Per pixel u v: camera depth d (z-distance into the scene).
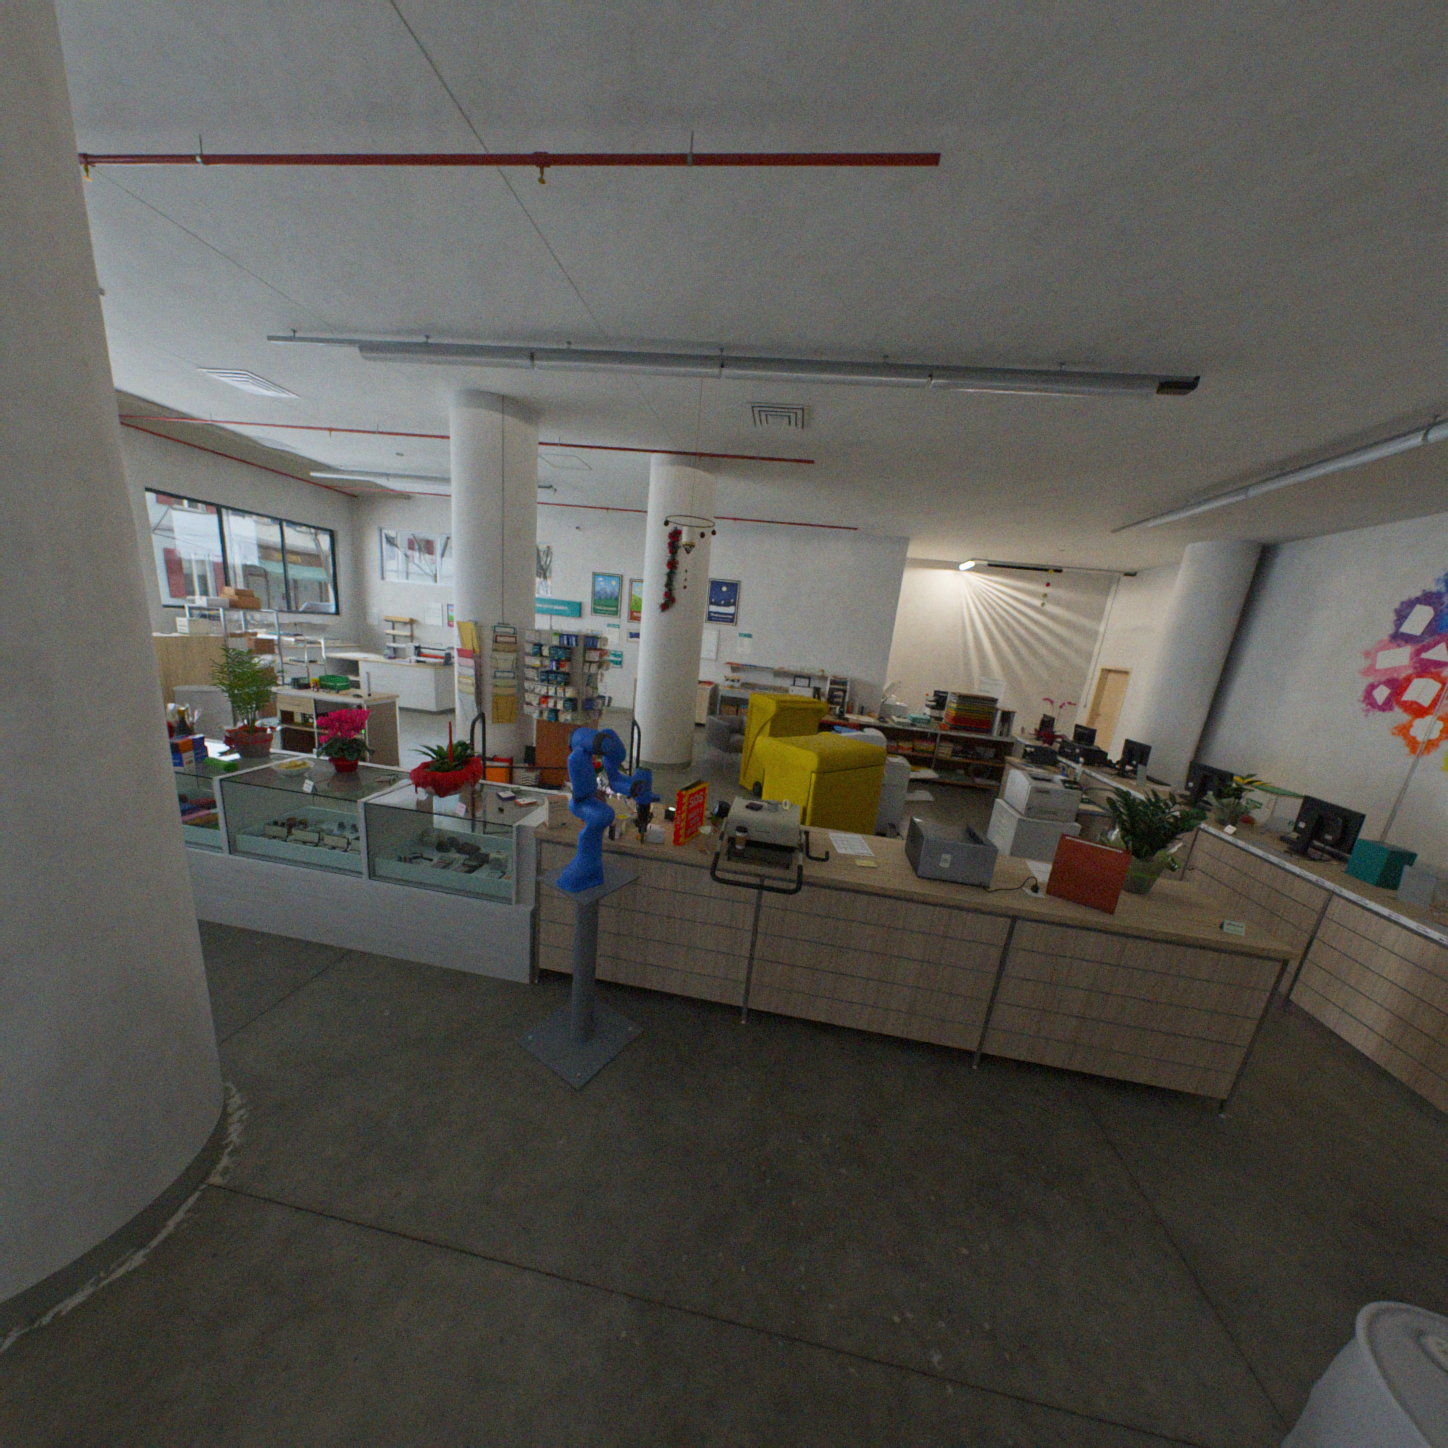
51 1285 1.451
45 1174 1.396
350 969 2.867
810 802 3.619
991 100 1.962
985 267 2.810
